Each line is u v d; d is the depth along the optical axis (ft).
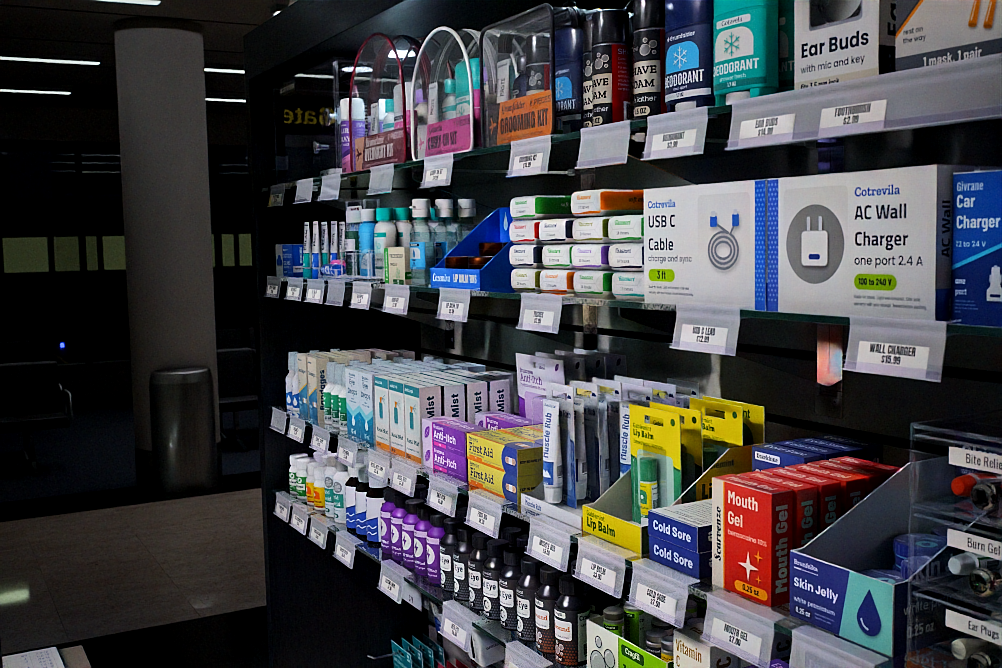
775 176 3.472
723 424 3.388
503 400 4.622
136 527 22.757
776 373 3.889
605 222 3.194
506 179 4.667
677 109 2.843
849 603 2.420
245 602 17.851
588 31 3.303
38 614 17.429
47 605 17.867
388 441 4.745
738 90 2.632
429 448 4.367
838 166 3.560
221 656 15.518
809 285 2.462
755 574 2.695
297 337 6.230
